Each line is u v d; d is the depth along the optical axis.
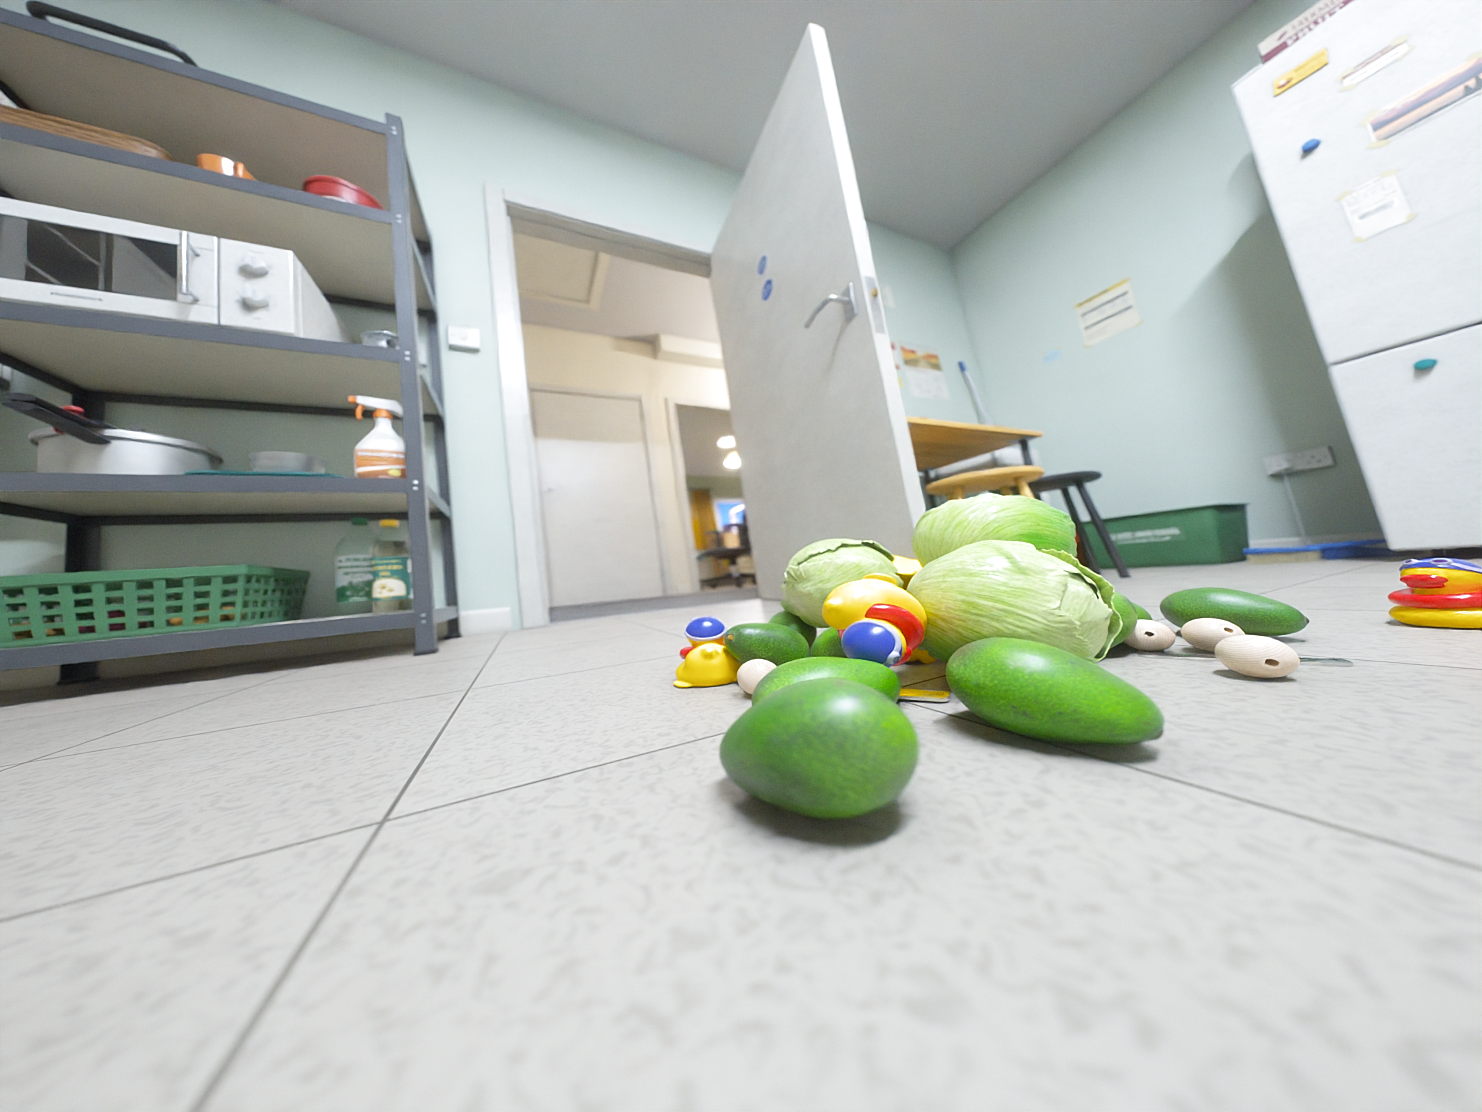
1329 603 0.587
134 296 0.806
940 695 0.327
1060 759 0.220
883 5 1.469
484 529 1.326
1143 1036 0.094
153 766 0.331
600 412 3.144
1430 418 0.988
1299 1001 0.098
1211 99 1.658
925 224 2.446
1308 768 0.192
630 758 0.268
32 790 0.302
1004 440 1.674
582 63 1.558
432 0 1.361
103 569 0.987
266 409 1.142
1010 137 1.976
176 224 0.987
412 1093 0.095
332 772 0.288
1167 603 0.471
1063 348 2.169
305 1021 0.114
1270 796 0.174
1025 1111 0.083
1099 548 1.802
